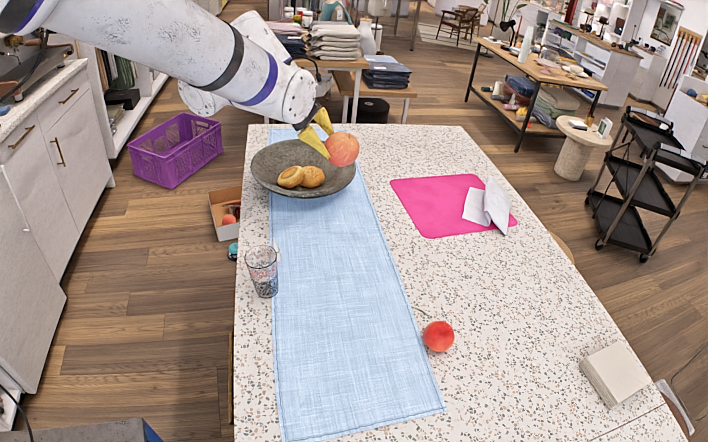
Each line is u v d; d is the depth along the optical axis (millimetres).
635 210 2644
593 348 686
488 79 5196
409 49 5989
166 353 1513
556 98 3269
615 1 5960
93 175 2044
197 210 2298
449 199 1050
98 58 2197
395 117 3698
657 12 5410
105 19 296
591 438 531
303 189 999
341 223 920
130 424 545
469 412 573
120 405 1278
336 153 862
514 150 3411
